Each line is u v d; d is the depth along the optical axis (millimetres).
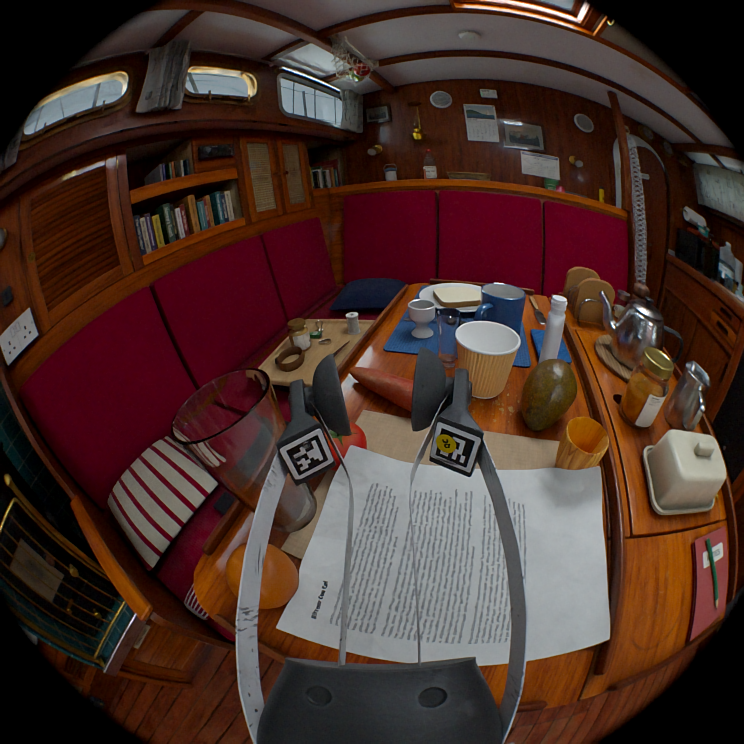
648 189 1012
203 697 309
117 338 596
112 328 578
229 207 998
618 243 1026
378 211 1511
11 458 247
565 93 775
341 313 1396
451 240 1432
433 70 942
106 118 224
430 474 293
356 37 545
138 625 276
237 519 266
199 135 668
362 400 412
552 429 320
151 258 703
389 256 1588
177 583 405
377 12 336
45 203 226
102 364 551
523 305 434
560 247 1202
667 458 185
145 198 592
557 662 99
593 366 411
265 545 84
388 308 635
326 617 180
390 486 287
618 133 640
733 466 348
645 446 254
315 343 1037
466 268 1454
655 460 210
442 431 108
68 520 446
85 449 485
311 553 228
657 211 1016
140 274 681
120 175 457
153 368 728
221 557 226
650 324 315
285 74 751
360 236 1607
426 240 1485
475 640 146
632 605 106
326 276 1610
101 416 546
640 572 131
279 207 1246
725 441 472
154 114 376
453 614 169
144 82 225
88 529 295
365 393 424
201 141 691
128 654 209
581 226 1099
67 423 433
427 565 211
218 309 955
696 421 193
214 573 209
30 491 227
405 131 1444
